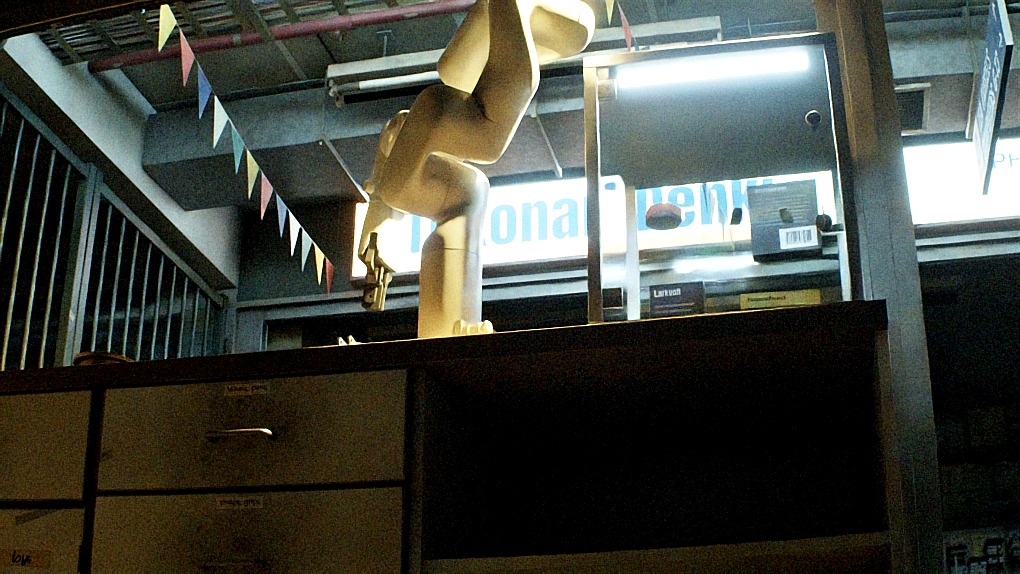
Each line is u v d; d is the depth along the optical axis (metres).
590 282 1.950
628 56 2.077
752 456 2.232
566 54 2.052
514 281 4.971
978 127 3.934
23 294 5.412
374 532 1.810
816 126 1.935
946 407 7.618
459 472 2.035
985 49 3.608
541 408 2.066
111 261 5.361
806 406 2.062
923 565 2.095
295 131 4.389
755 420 2.123
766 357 1.864
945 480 7.342
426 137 1.971
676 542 2.208
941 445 7.405
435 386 1.947
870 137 2.386
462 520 2.028
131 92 4.451
